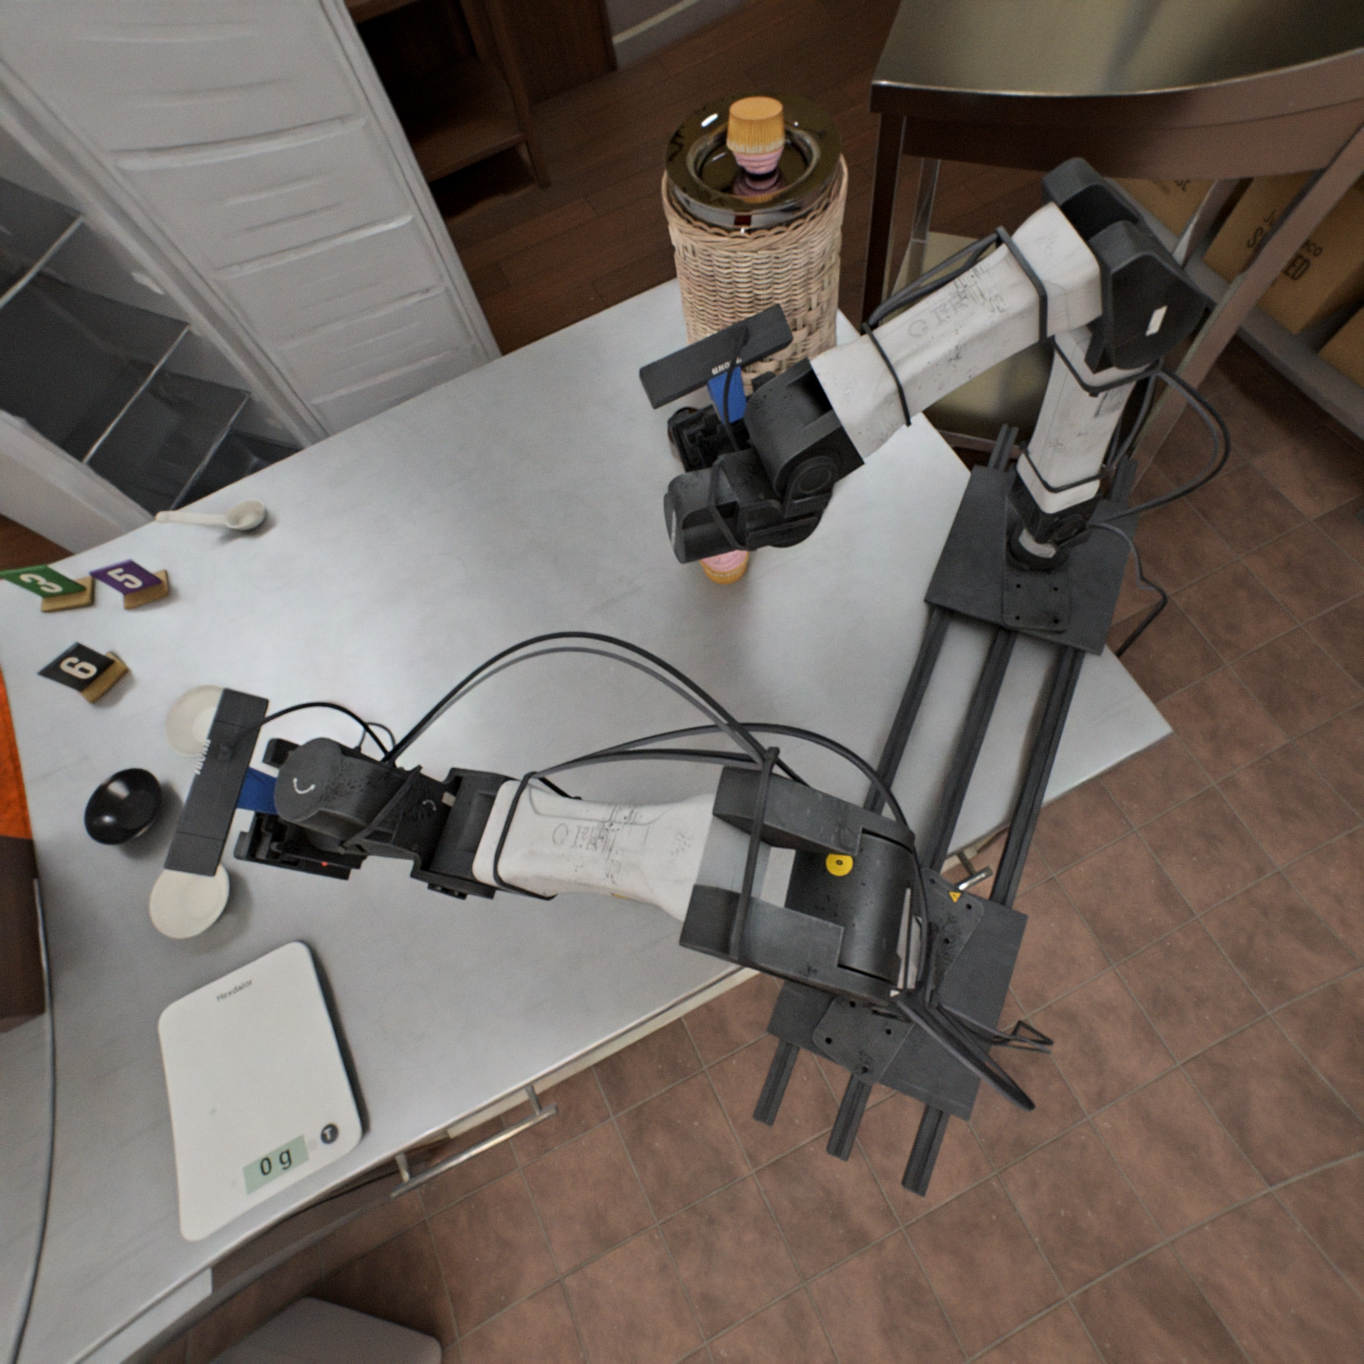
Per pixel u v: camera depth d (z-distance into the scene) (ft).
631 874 1.354
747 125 2.625
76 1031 2.772
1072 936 5.163
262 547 3.444
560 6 8.216
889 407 1.794
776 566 3.165
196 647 3.293
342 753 1.635
